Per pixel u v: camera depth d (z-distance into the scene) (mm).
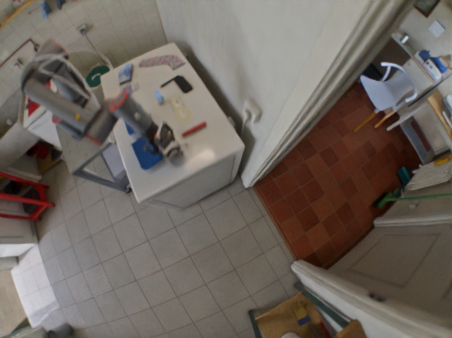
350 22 206
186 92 968
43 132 1139
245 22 468
